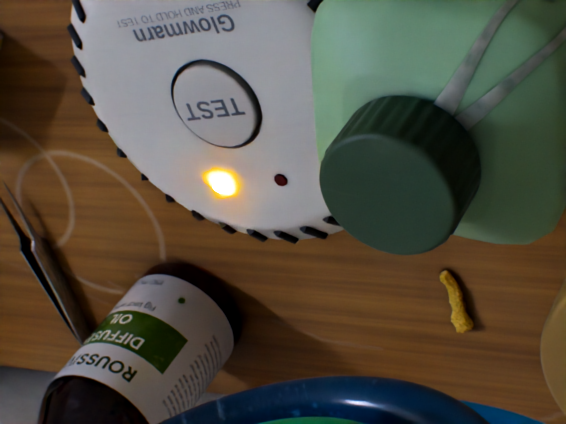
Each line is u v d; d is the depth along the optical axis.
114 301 0.550
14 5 0.470
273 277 0.495
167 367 0.474
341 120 0.279
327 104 0.283
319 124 0.292
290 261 0.485
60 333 0.583
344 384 0.089
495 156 0.266
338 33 0.272
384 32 0.266
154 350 0.474
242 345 0.529
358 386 0.088
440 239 0.261
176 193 0.426
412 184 0.255
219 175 0.411
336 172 0.263
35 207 0.536
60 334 0.584
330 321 0.495
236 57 0.377
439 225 0.259
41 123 0.502
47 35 0.471
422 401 0.084
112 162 0.497
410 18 0.264
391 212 0.262
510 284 0.442
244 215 0.418
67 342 0.585
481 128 0.262
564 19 0.261
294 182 0.398
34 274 0.548
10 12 0.473
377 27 0.267
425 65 0.262
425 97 0.263
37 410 0.621
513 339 0.457
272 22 0.364
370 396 0.087
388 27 0.266
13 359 0.614
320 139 0.294
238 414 0.090
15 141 0.516
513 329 0.454
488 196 0.272
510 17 0.257
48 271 0.546
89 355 0.471
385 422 0.086
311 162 0.389
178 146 0.411
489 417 0.089
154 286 0.500
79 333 0.563
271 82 0.377
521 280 0.438
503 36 0.257
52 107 0.494
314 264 0.480
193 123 0.398
